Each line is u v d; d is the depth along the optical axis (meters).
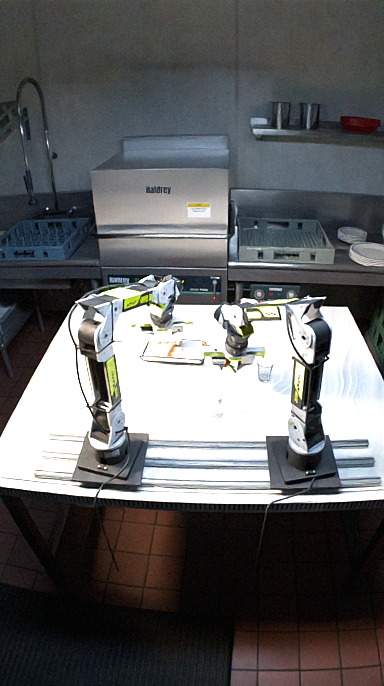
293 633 1.349
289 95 2.222
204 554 1.675
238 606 1.464
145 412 1.294
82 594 1.509
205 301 2.219
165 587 1.545
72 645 1.312
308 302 0.872
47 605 1.449
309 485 0.993
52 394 1.370
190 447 1.158
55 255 2.231
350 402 1.297
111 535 1.760
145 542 1.731
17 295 2.914
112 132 2.442
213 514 1.852
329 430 1.199
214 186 1.883
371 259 2.047
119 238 1.992
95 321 0.905
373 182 2.444
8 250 2.236
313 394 0.996
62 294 3.131
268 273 2.081
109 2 2.002
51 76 2.265
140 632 1.369
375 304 2.715
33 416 1.279
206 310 1.819
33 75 2.264
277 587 1.524
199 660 1.272
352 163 2.397
